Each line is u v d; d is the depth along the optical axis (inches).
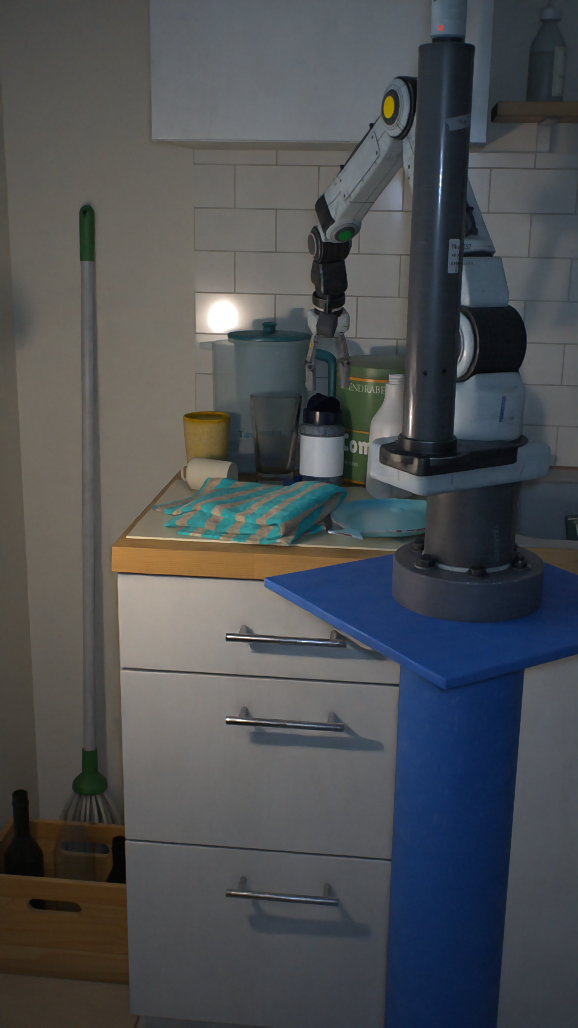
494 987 54.39
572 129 75.86
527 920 65.95
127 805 66.87
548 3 73.94
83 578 85.37
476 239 47.02
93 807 87.70
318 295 60.84
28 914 79.13
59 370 84.44
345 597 50.22
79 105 79.04
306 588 51.29
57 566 88.80
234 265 80.51
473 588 47.03
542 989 67.11
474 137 64.17
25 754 90.85
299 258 79.86
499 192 77.15
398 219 78.38
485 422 46.49
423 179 41.75
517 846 64.71
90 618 85.83
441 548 48.60
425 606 48.06
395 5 62.76
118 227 81.05
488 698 49.10
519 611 47.89
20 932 79.62
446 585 47.29
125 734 65.59
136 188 80.16
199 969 69.46
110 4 77.00
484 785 50.30
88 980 80.09
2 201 80.44
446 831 50.87
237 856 66.97
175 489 73.15
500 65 75.28
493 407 46.37
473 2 62.27
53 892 78.39
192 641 63.50
